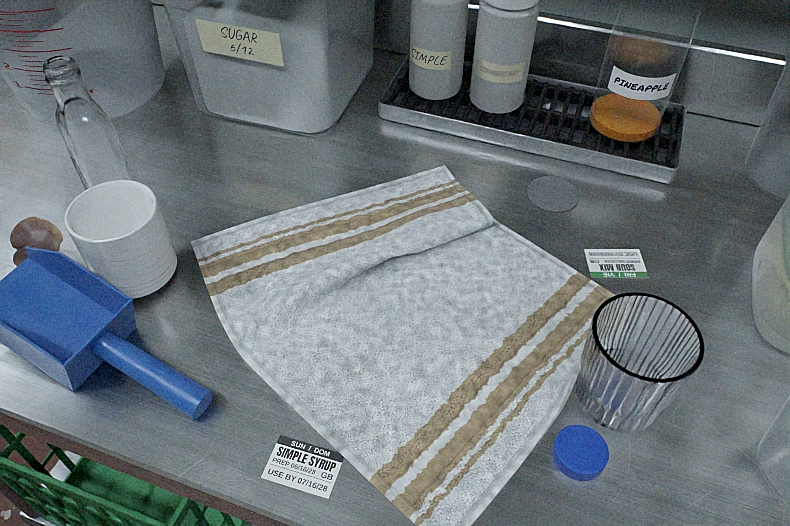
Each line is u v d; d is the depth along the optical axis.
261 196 0.734
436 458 0.527
